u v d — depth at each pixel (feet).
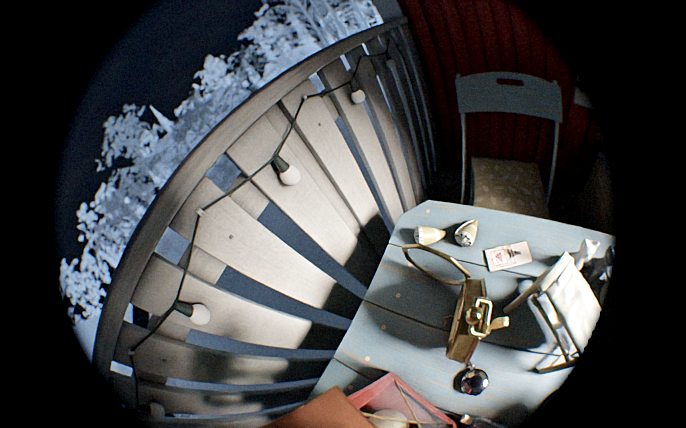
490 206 1.836
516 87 1.276
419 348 0.920
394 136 2.220
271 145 1.063
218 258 0.939
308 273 1.514
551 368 0.350
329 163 1.461
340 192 1.675
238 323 1.078
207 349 0.939
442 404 0.643
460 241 1.101
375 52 1.633
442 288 1.067
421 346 0.922
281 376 1.474
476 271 1.008
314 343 1.774
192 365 0.812
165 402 0.596
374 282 1.313
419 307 1.070
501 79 1.995
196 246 0.893
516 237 0.957
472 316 0.533
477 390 0.570
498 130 2.757
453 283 0.990
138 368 0.517
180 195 0.685
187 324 0.807
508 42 1.383
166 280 0.716
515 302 0.681
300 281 1.461
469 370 0.685
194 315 0.742
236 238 1.008
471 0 1.173
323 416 0.302
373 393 0.509
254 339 1.192
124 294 0.494
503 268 0.910
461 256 1.114
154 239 0.614
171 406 0.623
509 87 1.337
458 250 1.146
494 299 0.853
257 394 1.267
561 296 0.347
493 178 1.966
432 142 3.708
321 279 1.655
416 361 0.880
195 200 0.798
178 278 0.768
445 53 2.260
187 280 0.808
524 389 0.427
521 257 0.864
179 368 0.738
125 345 0.488
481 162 2.214
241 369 1.117
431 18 1.827
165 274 0.712
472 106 1.768
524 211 1.565
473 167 2.281
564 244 0.703
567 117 1.450
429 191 3.967
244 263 1.070
